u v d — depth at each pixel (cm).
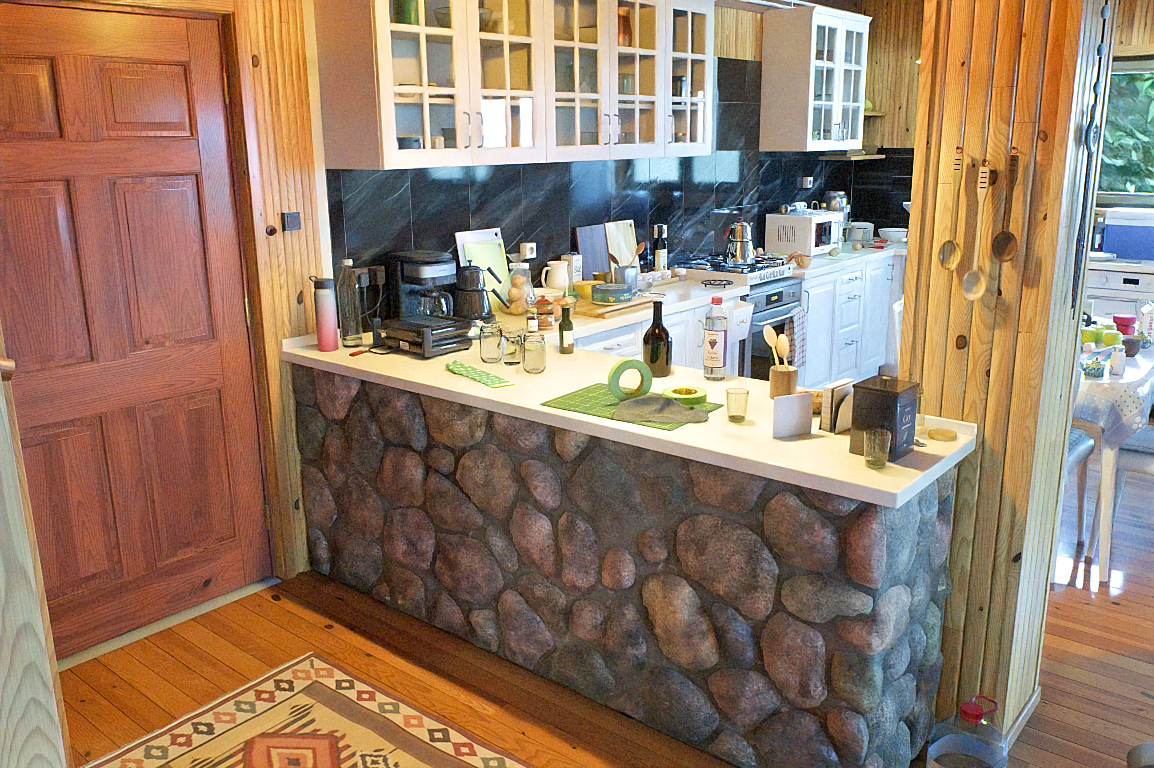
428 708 284.5
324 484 358.8
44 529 301.7
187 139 318.6
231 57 322.9
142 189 310.3
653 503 257.0
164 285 320.3
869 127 691.3
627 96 433.3
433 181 396.3
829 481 216.5
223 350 340.3
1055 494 264.1
